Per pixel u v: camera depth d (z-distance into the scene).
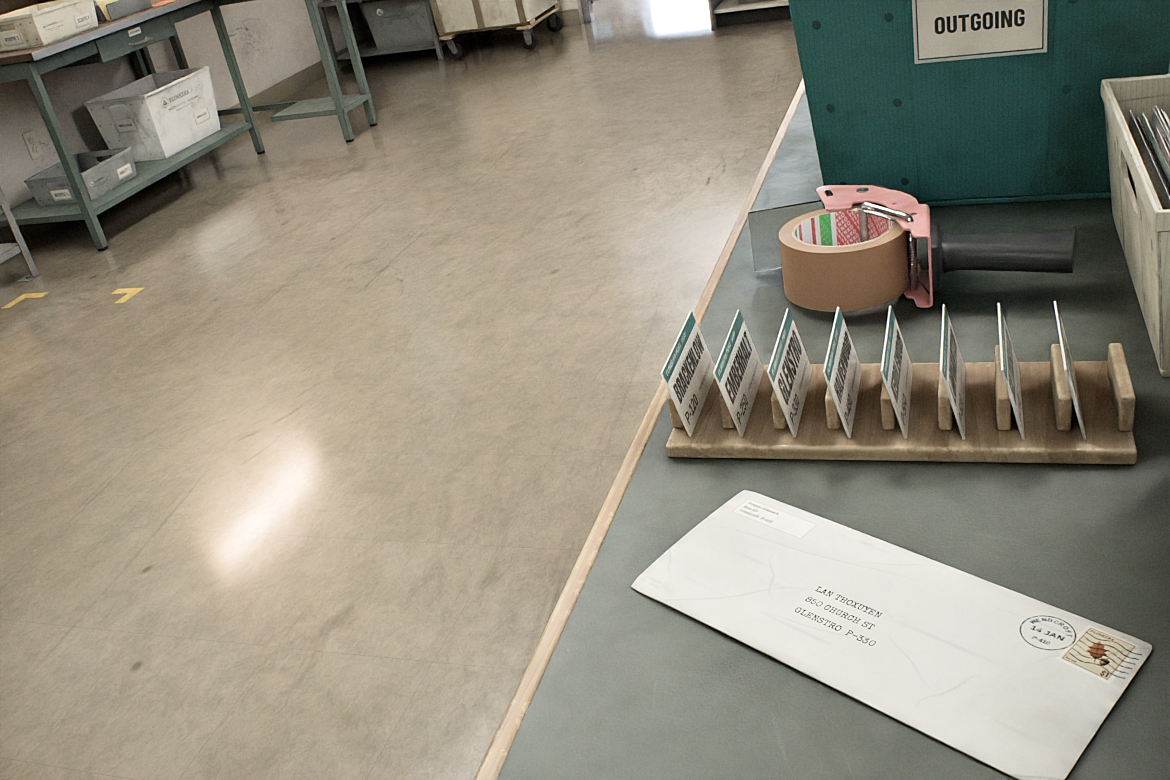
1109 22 0.860
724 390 0.676
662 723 0.502
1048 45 0.884
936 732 0.466
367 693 1.716
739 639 0.538
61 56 3.946
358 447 2.428
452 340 2.847
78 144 4.756
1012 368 0.660
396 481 2.271
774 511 0.624
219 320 3.275
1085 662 0.482
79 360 3.192
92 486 2.485
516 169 4.125
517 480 2.193
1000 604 0.525
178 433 2.648
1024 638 0.501
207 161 5.168
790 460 0.673
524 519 2.067
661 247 3.166
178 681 1.820
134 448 2.618
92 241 4.301
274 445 2.506
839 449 0.659
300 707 1.714
